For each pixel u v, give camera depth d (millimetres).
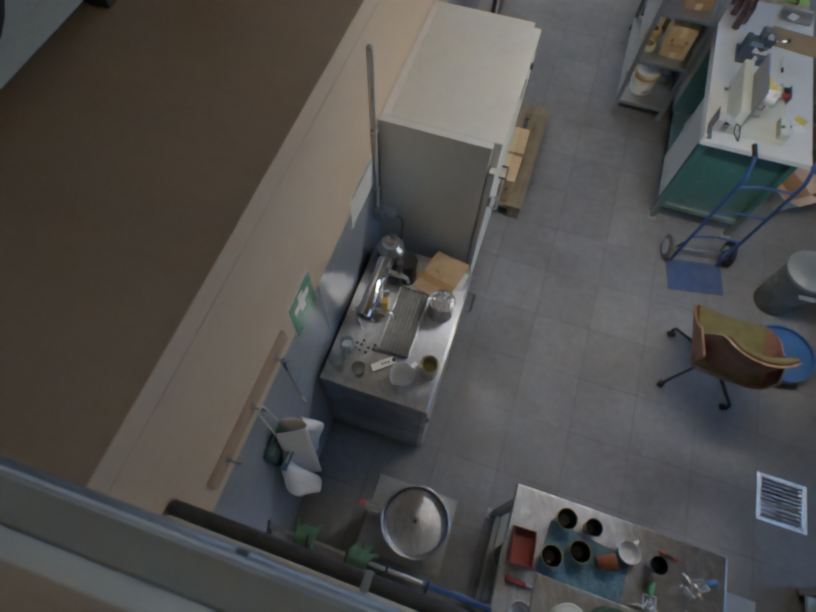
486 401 3759
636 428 3685
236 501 2190
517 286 4167
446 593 2240
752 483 3535
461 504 3457
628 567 2516
